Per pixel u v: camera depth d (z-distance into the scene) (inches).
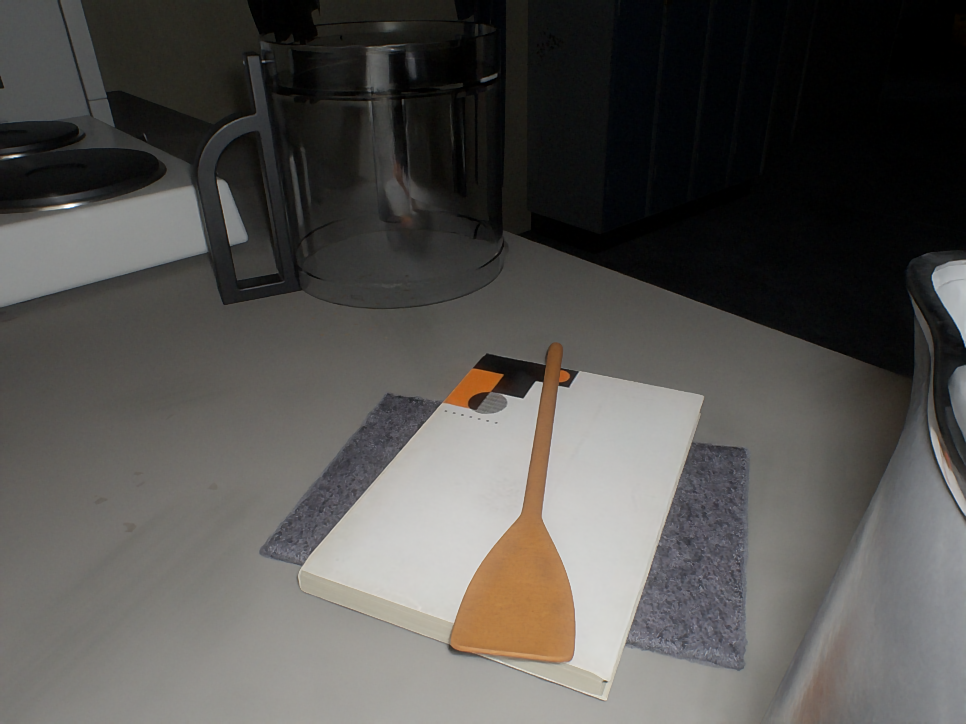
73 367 21.18
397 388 19.75
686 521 14.68
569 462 15.37
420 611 12.14
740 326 22.37
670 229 131.61
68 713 11.56
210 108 88.62
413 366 20.75
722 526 14.54
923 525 3.52
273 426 18.33
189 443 17.79
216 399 19.49
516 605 11.83
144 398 19.62
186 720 11.41
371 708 11.51
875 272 112.92
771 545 14.35
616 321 22.86
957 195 144.29
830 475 16.15
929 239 124.31
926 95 230.95
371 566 13.02
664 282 111.61
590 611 12.02
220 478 16.59
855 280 110.53
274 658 12.36
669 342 21.60
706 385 19.50
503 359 19.12
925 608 3.36
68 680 12.09
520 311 23.64
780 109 174.45
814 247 122.45
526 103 121.37
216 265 23.80
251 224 31.69
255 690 11.84
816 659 4.54
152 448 17.65
